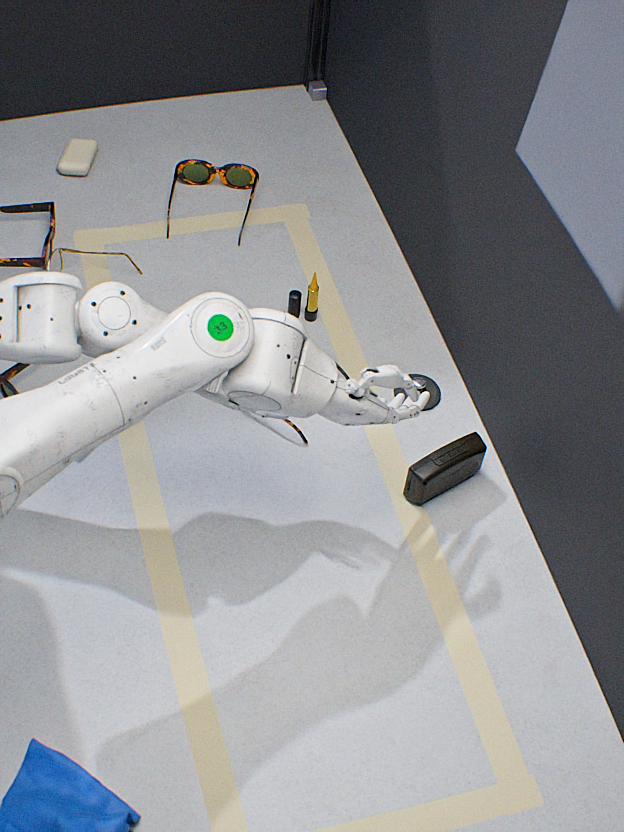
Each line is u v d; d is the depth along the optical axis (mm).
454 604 1399
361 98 1867
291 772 1245
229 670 1322
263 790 1228
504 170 1372
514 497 1510
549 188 1262
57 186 1861
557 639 1374
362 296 1734
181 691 1300
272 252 1784
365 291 1741
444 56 1486
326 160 1946
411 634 1368
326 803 1223
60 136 1951
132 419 1167
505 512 1493
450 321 1648
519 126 1306
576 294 1246
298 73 2072
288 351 1232
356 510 1481
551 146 1237
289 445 1542
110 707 1280
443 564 1435
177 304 1698
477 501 1502
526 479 1470
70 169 1862
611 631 1287
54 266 1736
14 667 1302
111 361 1158
